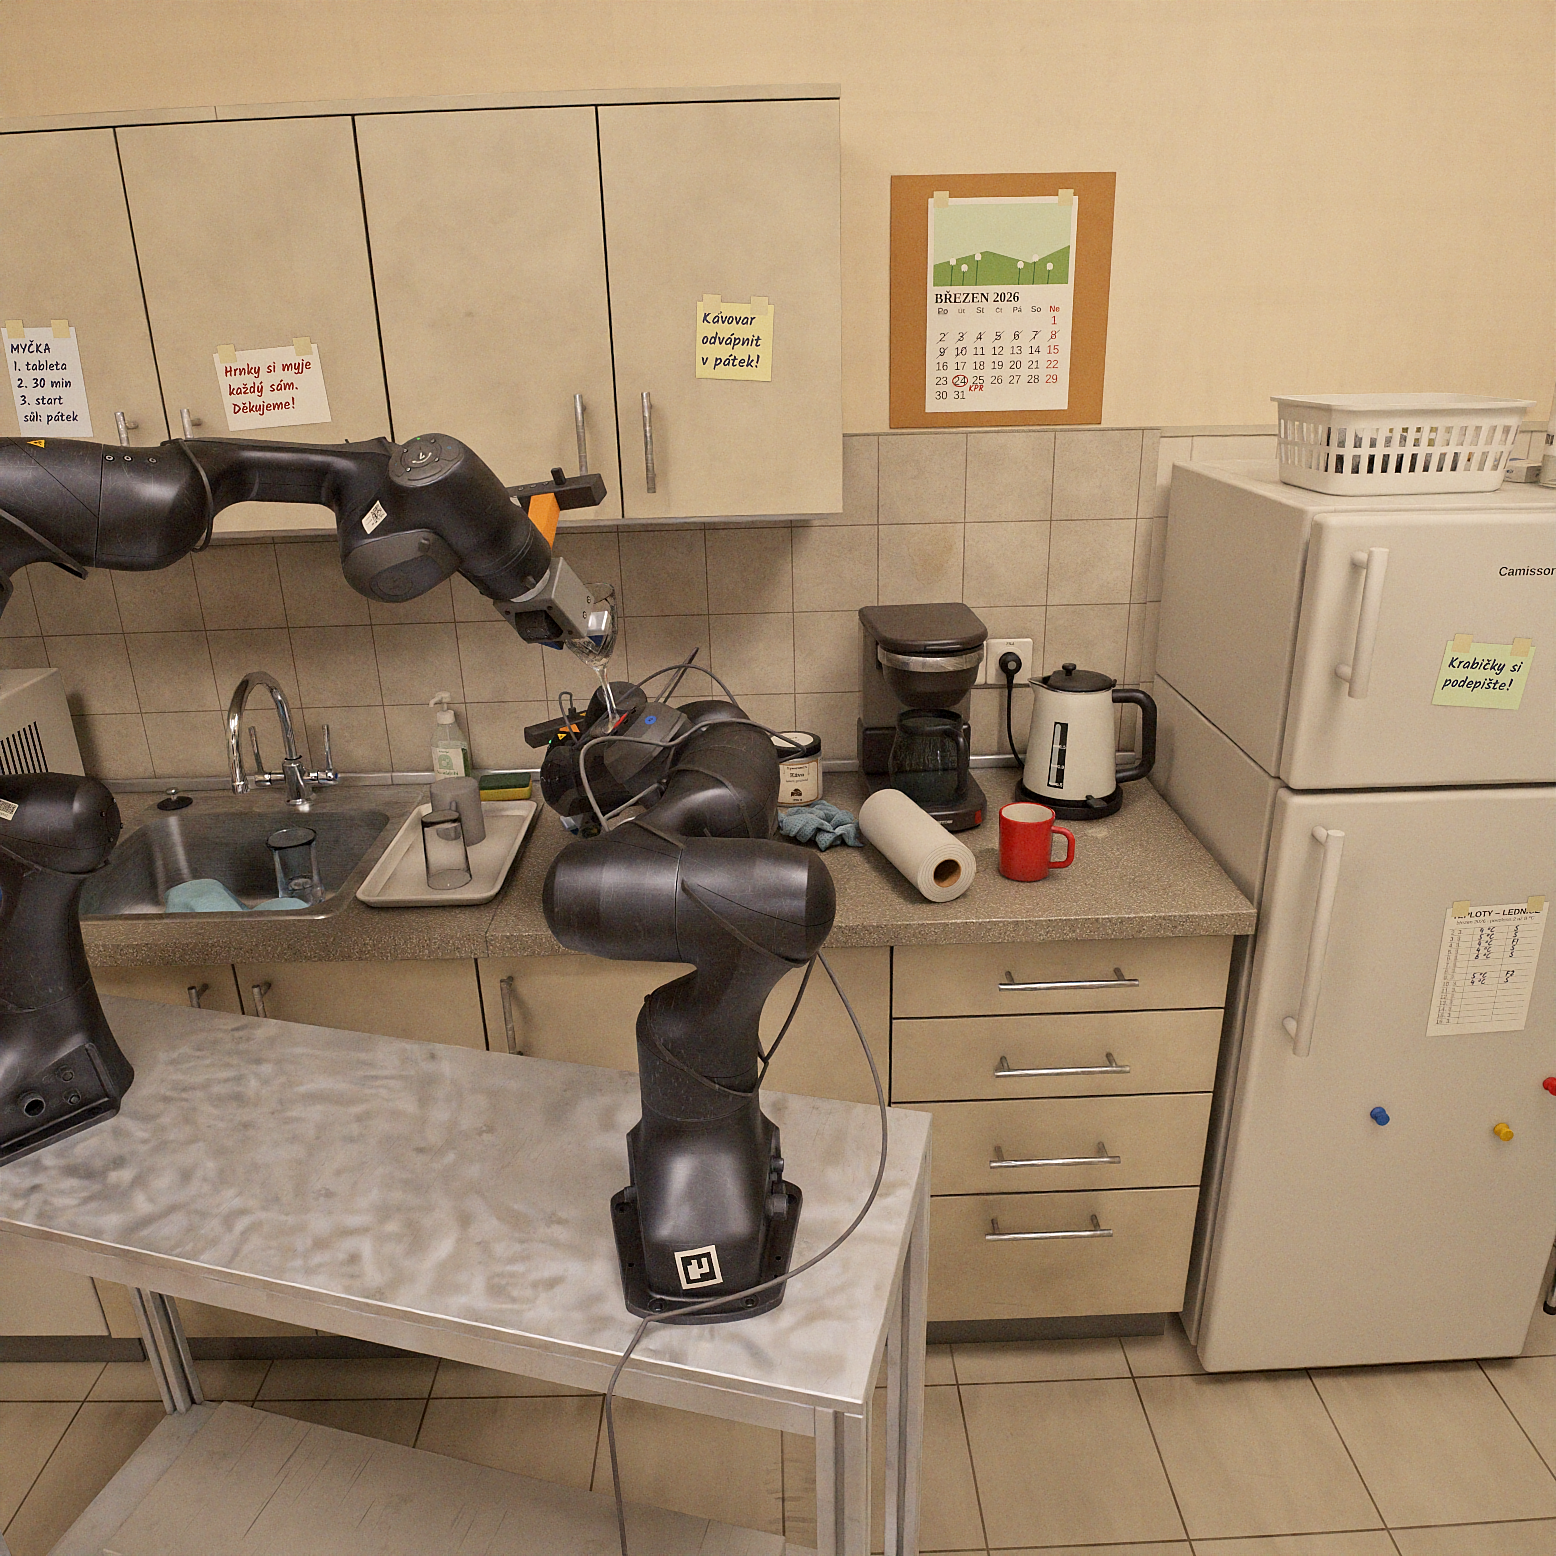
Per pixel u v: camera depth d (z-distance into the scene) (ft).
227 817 6.885
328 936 5.464
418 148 5.101
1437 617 4.924
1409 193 6.223
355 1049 4.711
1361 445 5.126
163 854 6.883
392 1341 3.522
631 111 5.064
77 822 3.969
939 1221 6.257
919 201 6.206
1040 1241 6.316
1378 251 6.327
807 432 5.561
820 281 5.323
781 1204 3.554
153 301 5.305
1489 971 5.543
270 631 6.960
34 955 4.107
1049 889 5.732
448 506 3.685
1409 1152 5.921
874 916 5.521
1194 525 6.281
